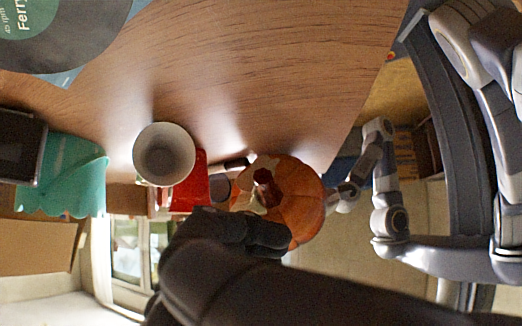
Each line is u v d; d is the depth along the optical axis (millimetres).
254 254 104
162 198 415
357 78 151
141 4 76
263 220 91
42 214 350
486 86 103
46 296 2152
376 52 116
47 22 62
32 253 286
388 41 103
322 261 2113
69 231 377
